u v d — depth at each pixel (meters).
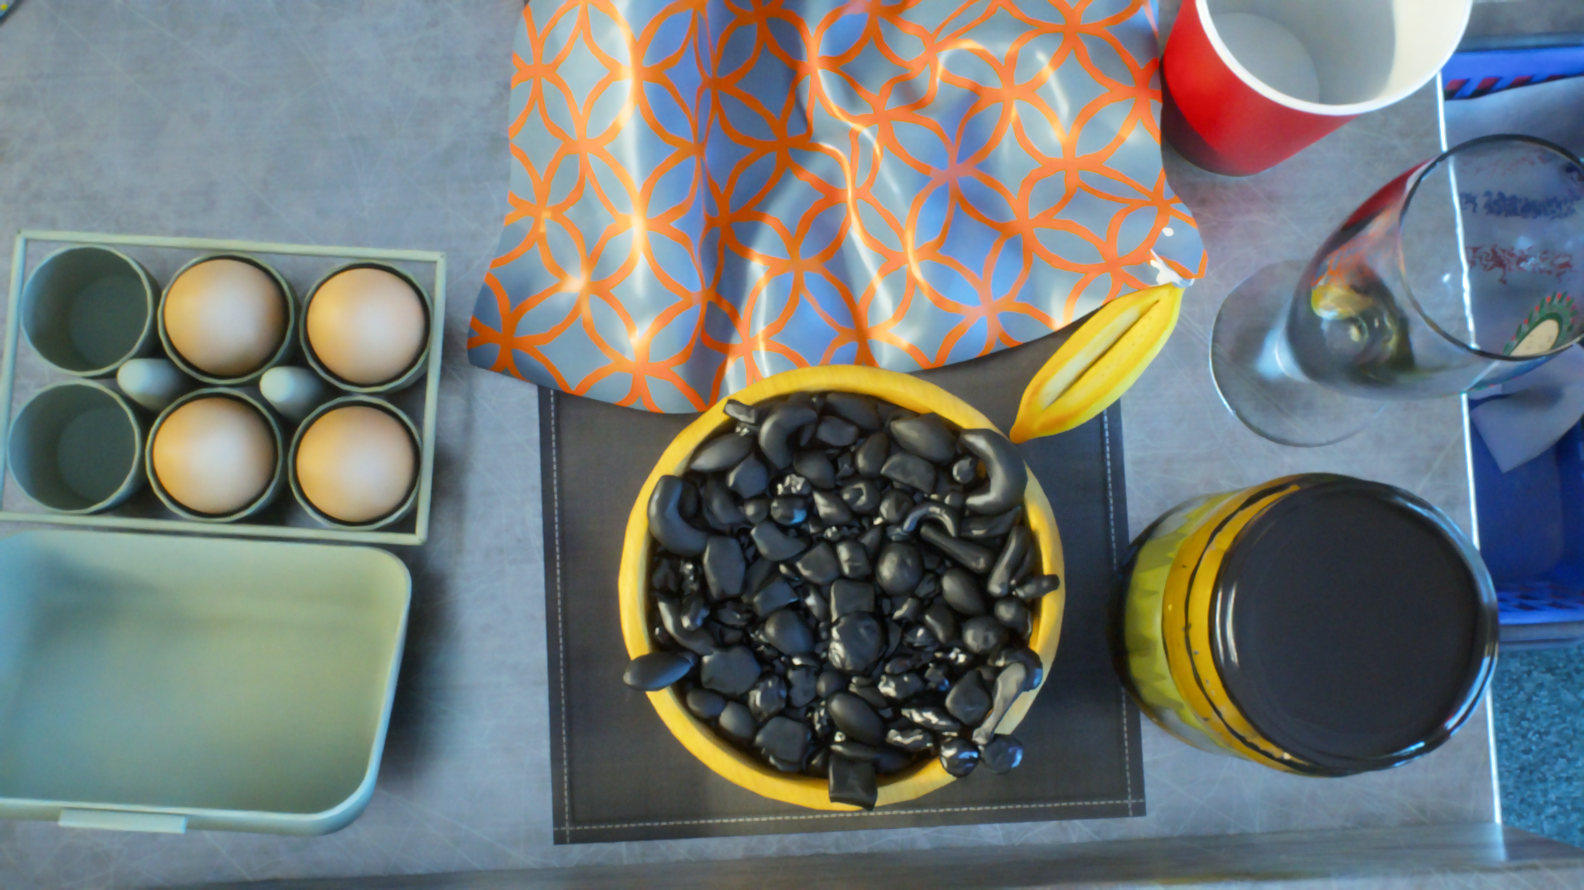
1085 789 0.619
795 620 0.561
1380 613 0.490
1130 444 0.633
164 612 0.613
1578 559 1.373
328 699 0.595
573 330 0.618
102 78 0.644
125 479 0.629
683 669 0.554
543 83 0.617
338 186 0.640
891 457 0.566
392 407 0.601
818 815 0.618
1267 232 0.640
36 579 0.606
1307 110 0.518
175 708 0.592
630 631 0.559
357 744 0.586
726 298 0.626
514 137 0.631
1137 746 0.620
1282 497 0.497
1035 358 0.632
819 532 0.569
